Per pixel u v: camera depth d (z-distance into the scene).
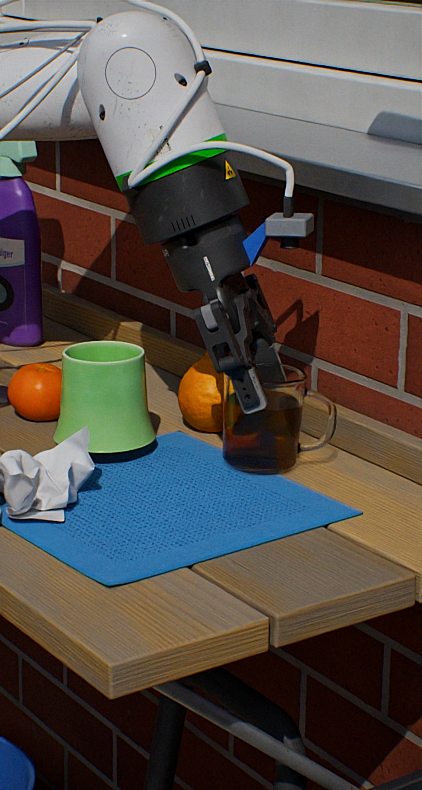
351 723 1.609
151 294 1.789
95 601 1.187
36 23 1.470
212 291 1.390
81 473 1.372
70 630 1.141
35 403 1.556
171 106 1.354
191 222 1.368
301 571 1.244
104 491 1.396
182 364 1.715
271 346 1.472
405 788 1.234
